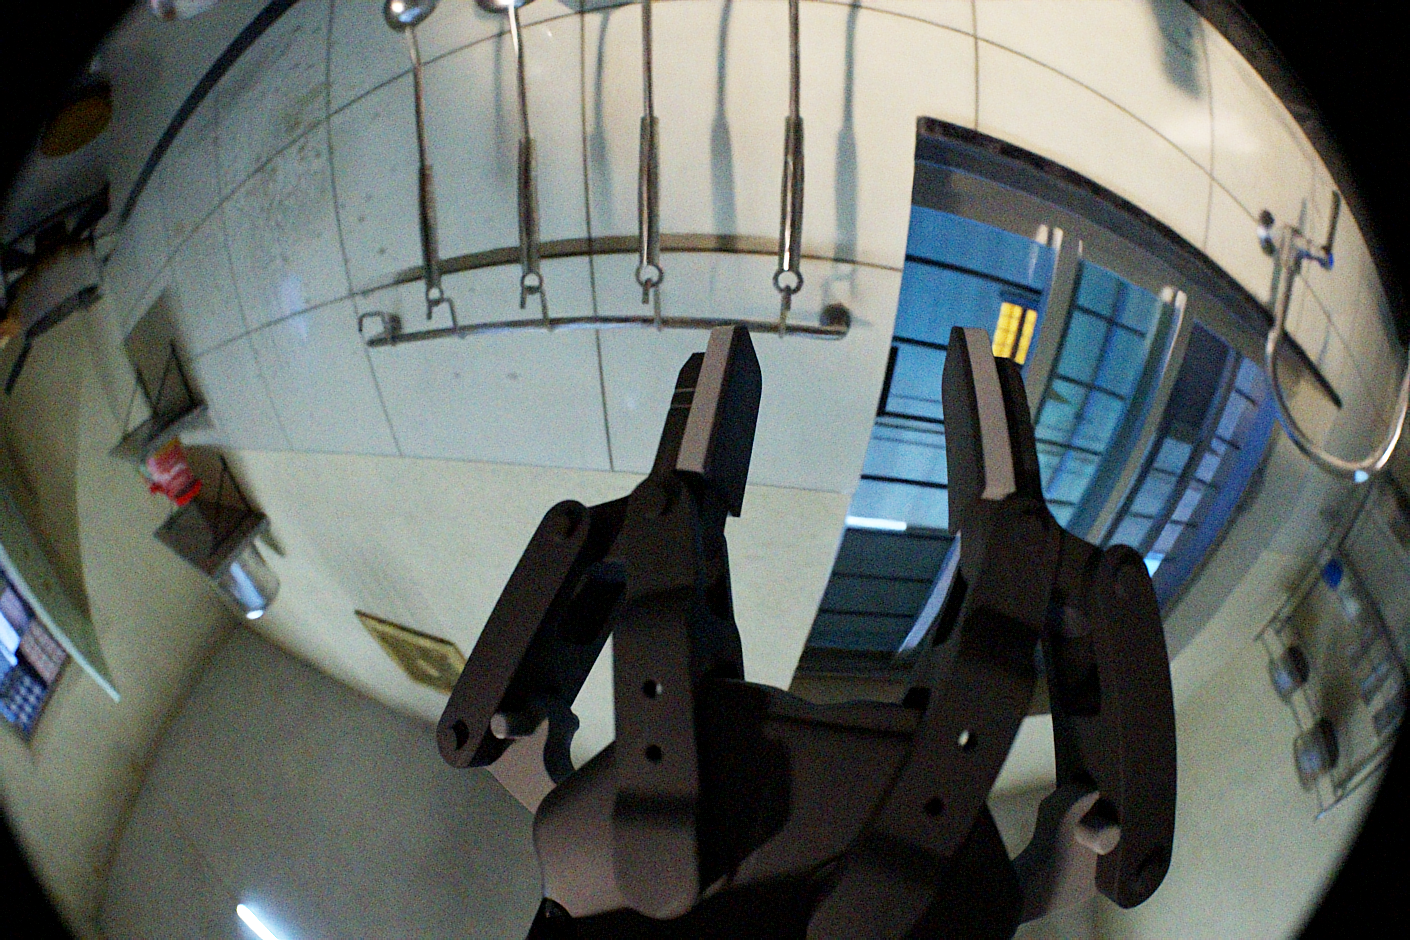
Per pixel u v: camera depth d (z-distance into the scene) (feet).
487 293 1.111
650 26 0.473
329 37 0.462
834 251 0.910
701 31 0.588
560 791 0.197
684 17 0.564
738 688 0.191
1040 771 3.037
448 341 1.227
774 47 0.595
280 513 2.212
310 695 4.638
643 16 0.455
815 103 0.677
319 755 3.935
